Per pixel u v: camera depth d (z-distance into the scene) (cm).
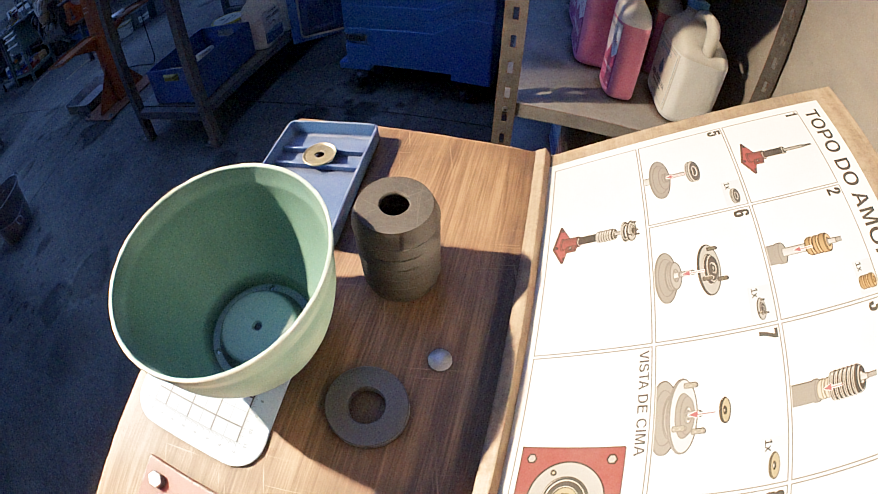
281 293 31.7
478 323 32.0
